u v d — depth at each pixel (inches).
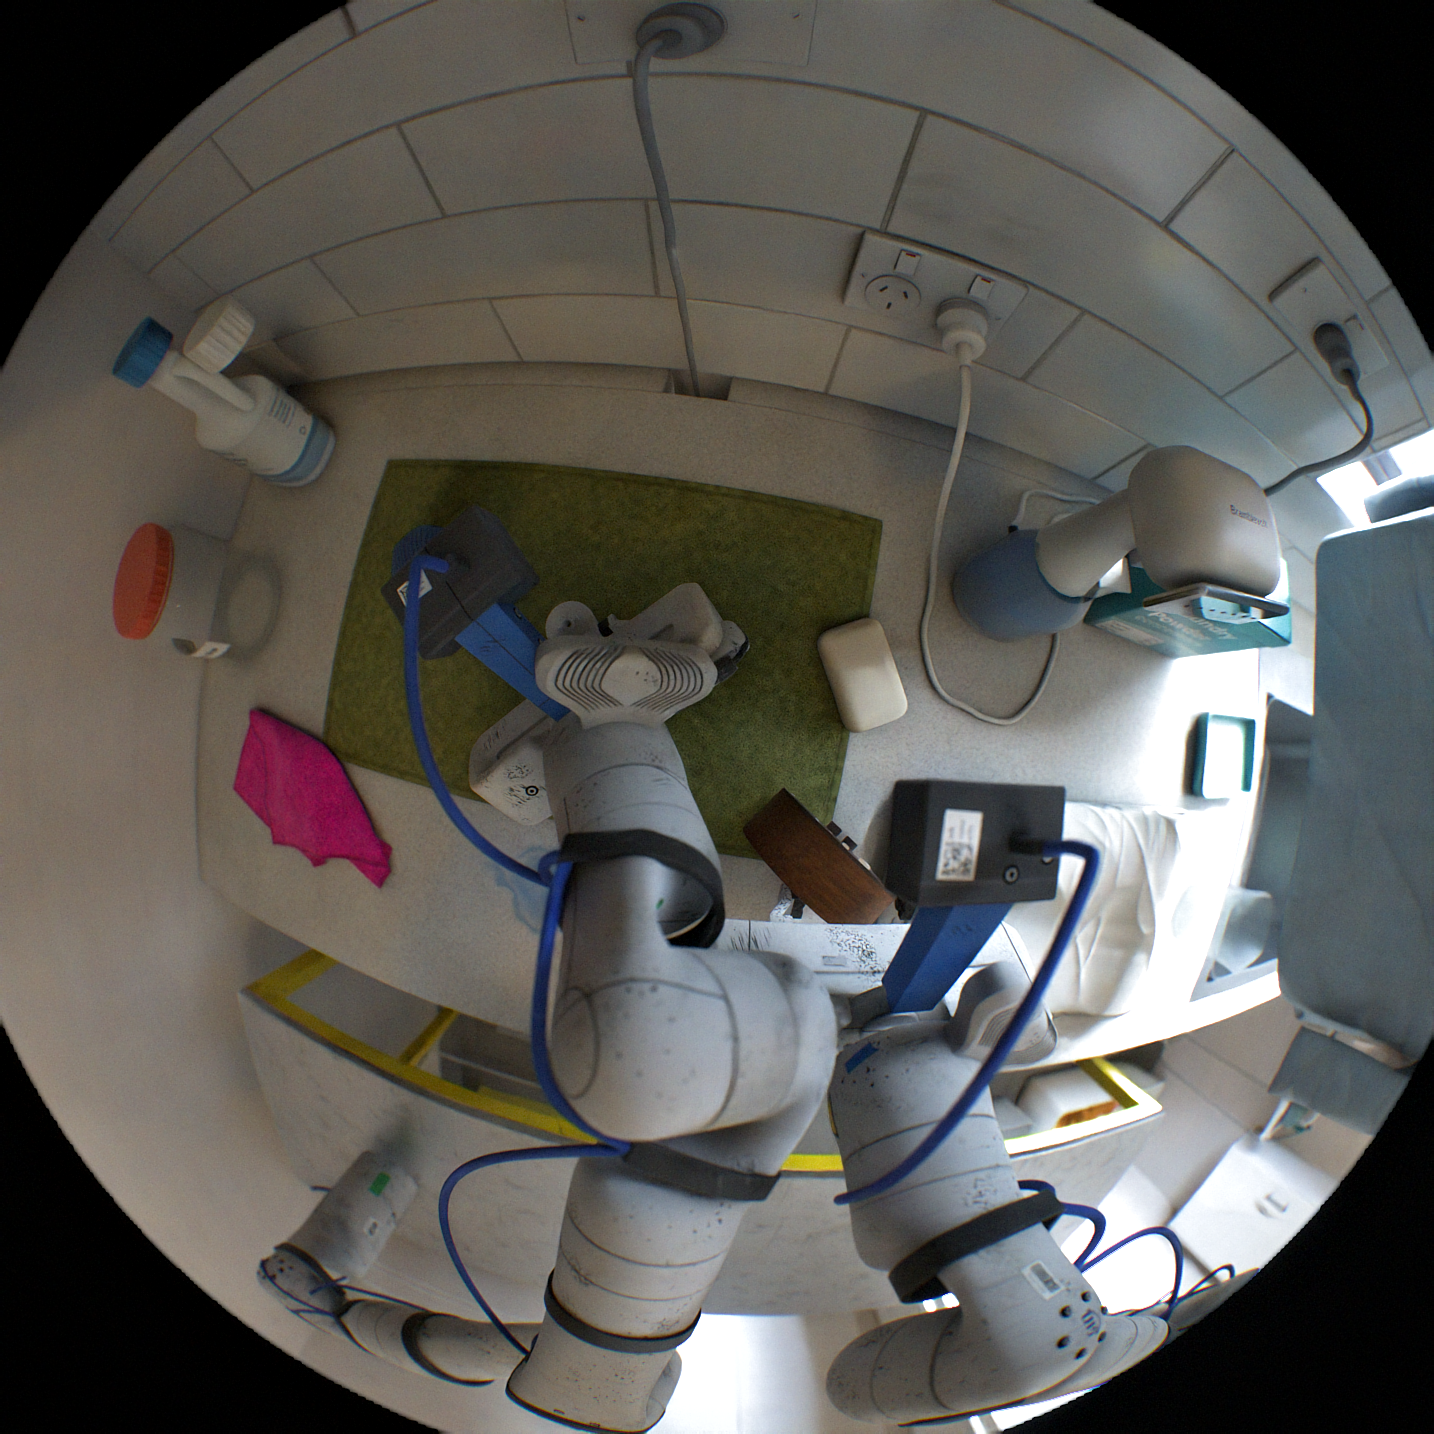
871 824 16.48
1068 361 11.12
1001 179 5.97
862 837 16.46
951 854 6.56
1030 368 12.24
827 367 15.29
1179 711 16.78
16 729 4.83
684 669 10.02
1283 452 8.98
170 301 7.05
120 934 9.71
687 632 11.80
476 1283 21.76
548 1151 5.39
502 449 16.76
